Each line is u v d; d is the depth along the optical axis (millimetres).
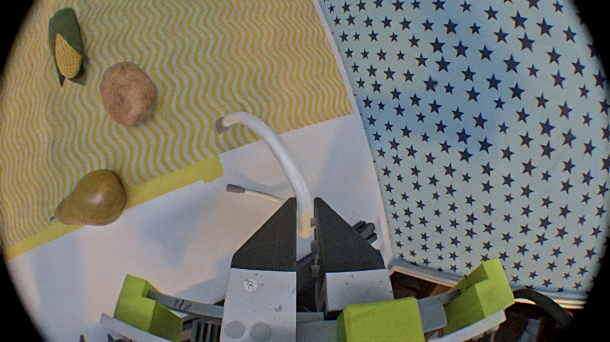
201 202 310
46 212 167
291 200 130
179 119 295
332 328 58
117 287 223
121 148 248
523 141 213
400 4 297
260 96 363
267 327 55
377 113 438
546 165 185
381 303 54
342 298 64
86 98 213
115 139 243
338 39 443
